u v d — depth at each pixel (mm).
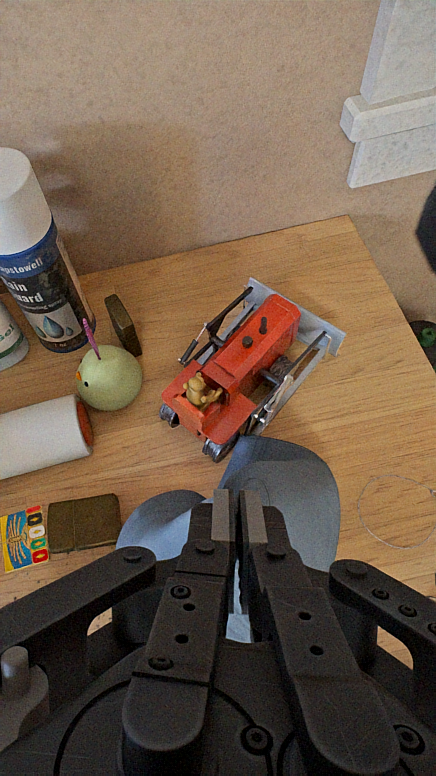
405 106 392
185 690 76
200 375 375
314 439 409
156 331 482
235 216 501
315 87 395
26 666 93
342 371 436
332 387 430
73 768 72
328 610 97
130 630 121
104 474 418
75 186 435
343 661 84
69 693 107
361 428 409
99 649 121
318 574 126
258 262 508
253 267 505
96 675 113
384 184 500
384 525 370
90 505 393
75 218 465
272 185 475
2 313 428
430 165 470
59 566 386
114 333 488
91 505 393
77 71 351
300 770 71
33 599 109
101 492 411
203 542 130
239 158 441
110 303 435
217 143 424
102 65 351
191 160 434
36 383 471
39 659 100
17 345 464
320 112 416
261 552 127
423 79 387
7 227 339
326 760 65
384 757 65
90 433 411
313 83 392
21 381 475
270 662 92
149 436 430
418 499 376
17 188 325
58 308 426
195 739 68
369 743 67
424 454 392
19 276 383
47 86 356
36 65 343
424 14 344
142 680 78
